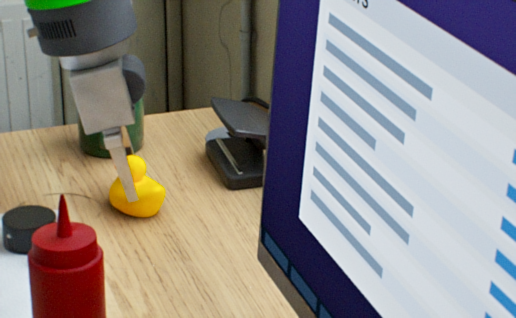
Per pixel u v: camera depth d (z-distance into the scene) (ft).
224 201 4.225
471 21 1.967
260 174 4.313
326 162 2.600
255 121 4.362
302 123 2.718
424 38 2.127
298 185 2.770
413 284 2.240
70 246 2.725
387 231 2.331
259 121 4.381
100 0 3.706
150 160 4.545
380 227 2.361
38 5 3.707
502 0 1.871
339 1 2.470
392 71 2.259
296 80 2.733
